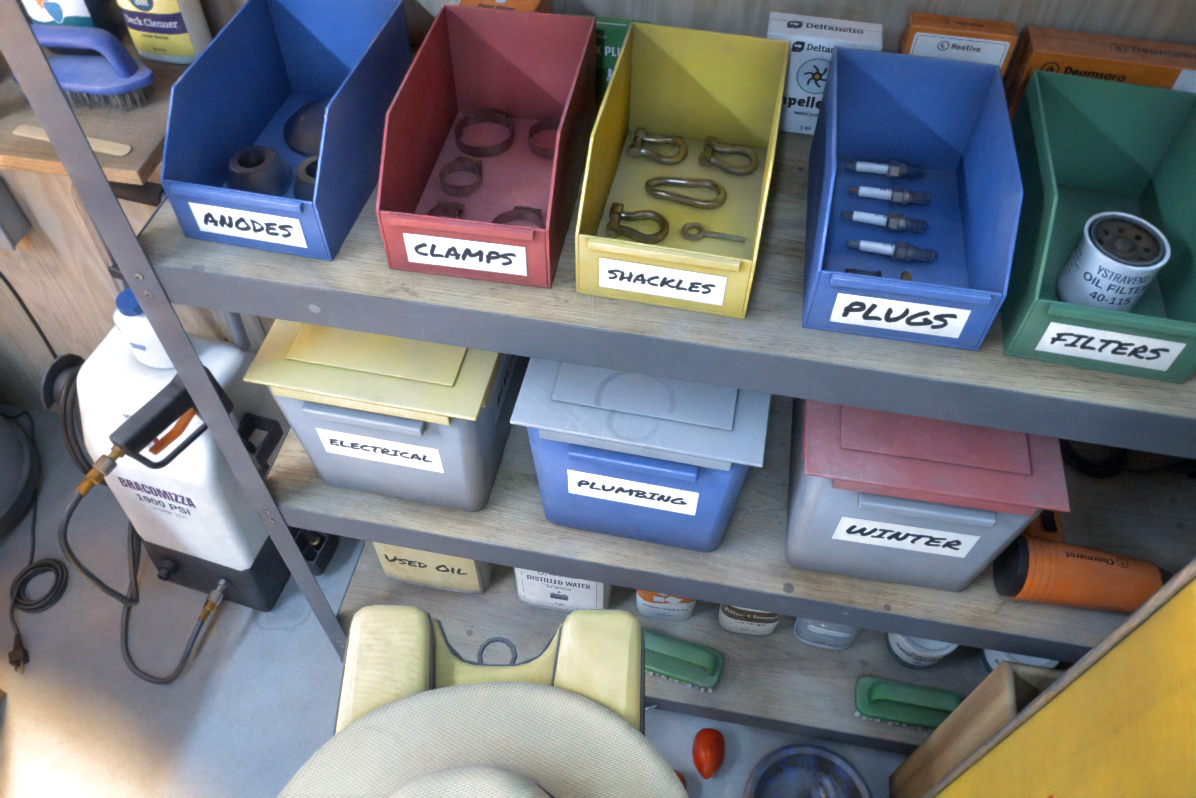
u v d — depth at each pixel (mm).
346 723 880
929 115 863
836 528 1016
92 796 1466
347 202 838
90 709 1554
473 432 1014
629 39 843
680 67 875
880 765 1507
